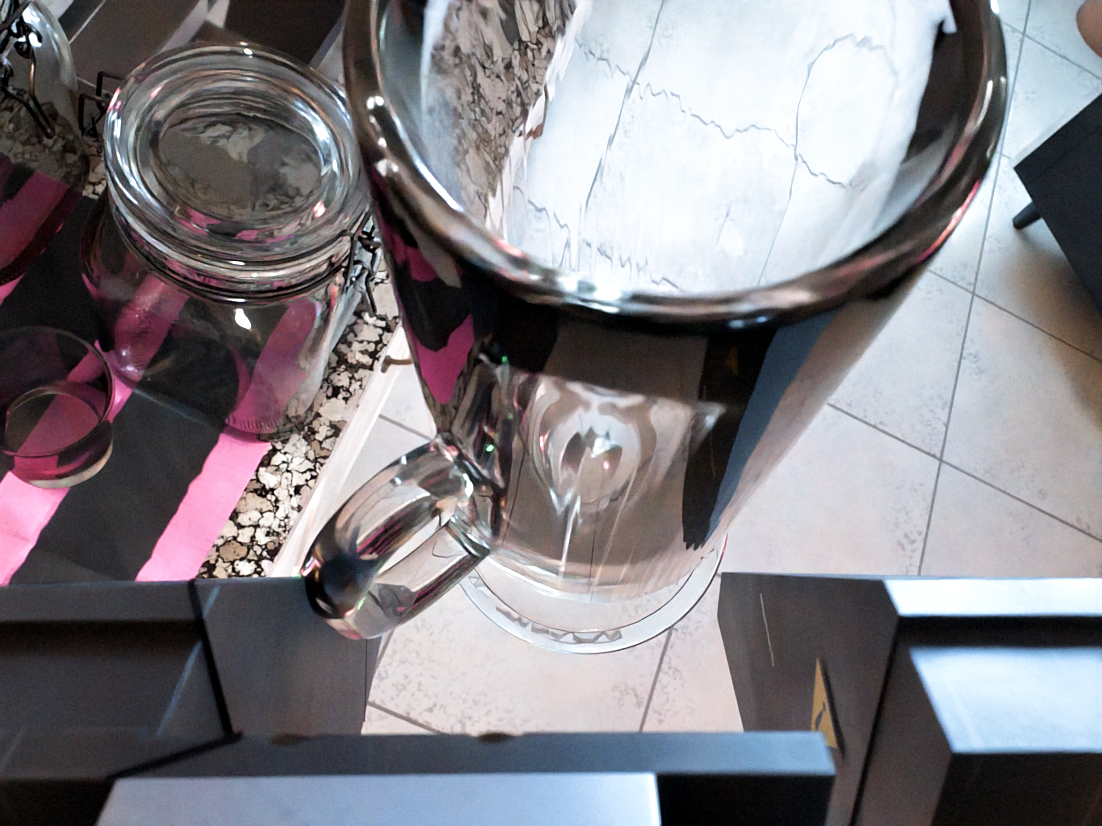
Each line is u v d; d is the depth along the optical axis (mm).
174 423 499
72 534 467
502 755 75
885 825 96
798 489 1699
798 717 127
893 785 94
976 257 2028
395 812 71
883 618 95
